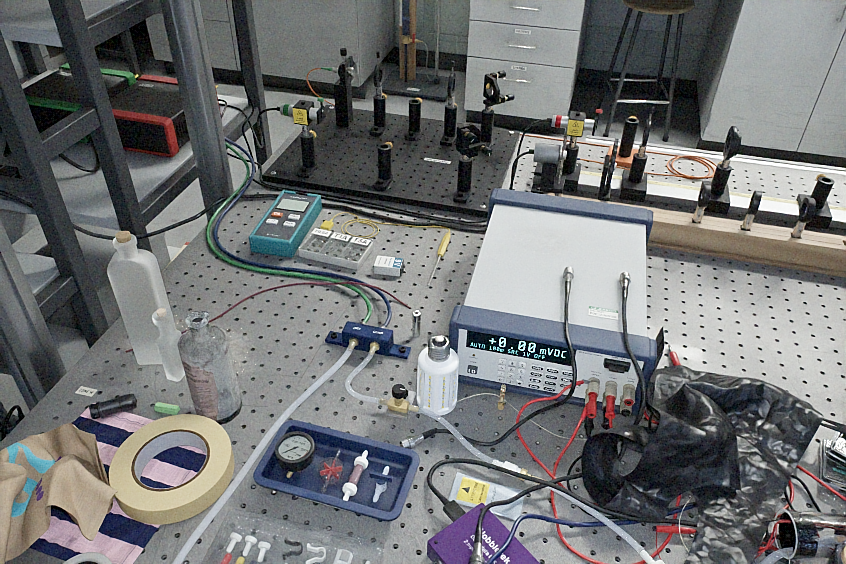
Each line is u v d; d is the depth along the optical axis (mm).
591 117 3610
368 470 799
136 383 903
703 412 787
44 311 1032
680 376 910
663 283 1085
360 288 1062
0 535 688
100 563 703
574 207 1053
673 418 743
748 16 2853
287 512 759
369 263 1113
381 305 1032
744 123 3111
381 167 1259
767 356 962
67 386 897
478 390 902
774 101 3023
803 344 982
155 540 731
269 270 1084
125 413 862
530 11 3065
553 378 866
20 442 748
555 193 1177
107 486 732
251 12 1453
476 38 3200
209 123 1233
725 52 3015
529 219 1040
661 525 744
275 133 3411
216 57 3741
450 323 848
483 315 855
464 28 3915
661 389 899
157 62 4085
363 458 793
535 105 3316
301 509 762
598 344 818
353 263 1091
